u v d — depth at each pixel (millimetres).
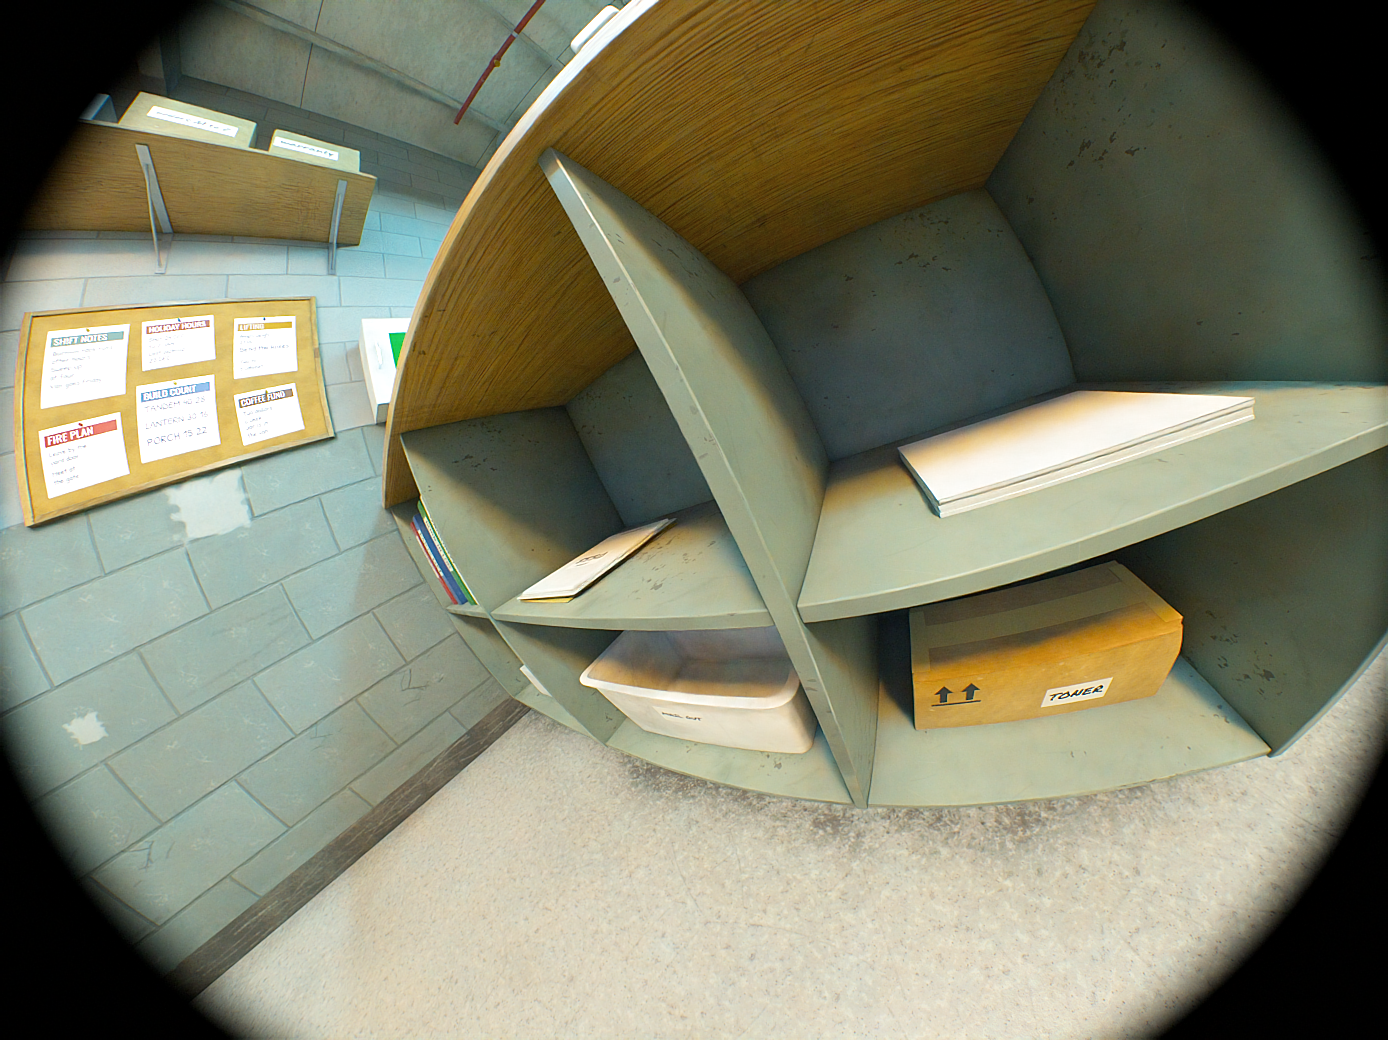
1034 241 178
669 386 143
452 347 285
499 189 121
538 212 163
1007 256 226
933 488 185
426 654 644
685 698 360
